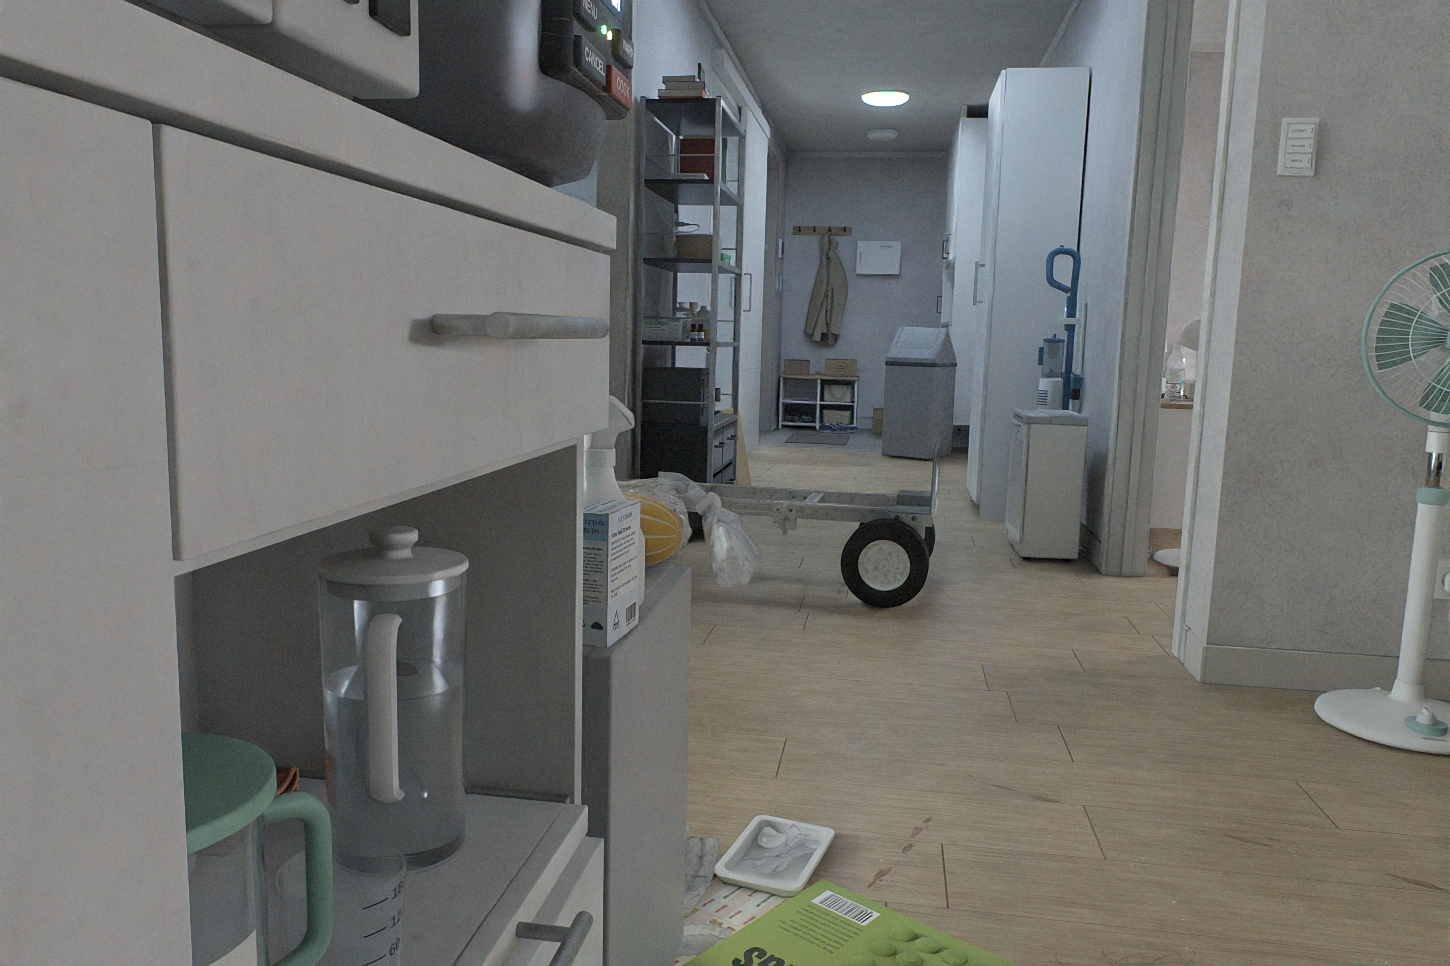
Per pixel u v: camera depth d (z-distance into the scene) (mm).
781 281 8765
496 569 823
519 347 607
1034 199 4386
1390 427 2318
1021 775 1898
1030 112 4343
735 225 6292
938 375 6753
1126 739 2085
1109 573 3568
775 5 4953
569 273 693
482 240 545
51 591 273
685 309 4190
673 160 4471
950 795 1807
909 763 1939
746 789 1810
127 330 296
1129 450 3503
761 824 1655
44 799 274
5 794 262
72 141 273
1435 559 2121
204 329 329
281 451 374
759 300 7080
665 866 1127
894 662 2542
